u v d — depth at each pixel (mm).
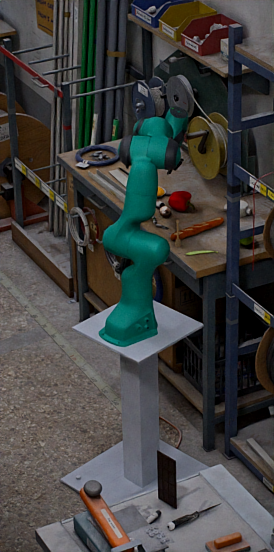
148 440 5344
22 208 7132
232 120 4878
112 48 6295
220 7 5696
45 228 7264
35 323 6517
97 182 5838
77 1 6474
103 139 6536
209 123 5558
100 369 6171
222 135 5588
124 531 3901
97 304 6331
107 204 5868
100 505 3871
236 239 5117
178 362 5821
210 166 5634
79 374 6140
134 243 4917
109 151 6107
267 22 5408
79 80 6414
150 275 4992
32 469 5563
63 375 6136
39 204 7575
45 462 5600
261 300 6014
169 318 5179
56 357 6262
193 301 5932
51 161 7050
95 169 5953
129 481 5459
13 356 6278
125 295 5036
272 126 5570
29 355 6282
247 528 3995
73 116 6746
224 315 6053
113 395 5991
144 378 5193
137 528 3911
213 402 5537
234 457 5595
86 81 6572
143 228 5489
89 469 5531
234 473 5511
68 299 6699
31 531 5238
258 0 5425
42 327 6481
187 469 5516
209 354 5416
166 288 5661
